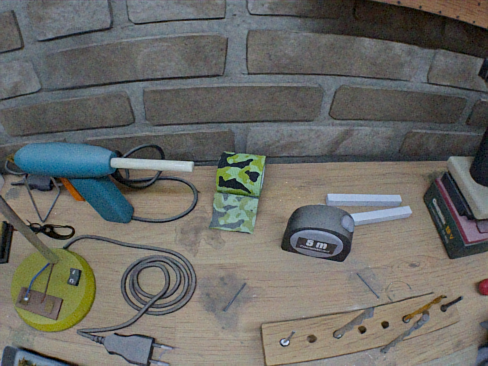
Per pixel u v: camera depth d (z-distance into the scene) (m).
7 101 0.334
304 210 0.310
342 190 0.405
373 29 0.296
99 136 0.402
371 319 0.256
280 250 0.343
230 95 0.362
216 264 0.330
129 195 0.397
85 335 0.253
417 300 0.265
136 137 0.404
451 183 0.327
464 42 0.296
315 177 0.422
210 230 0.361
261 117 0.390
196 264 0.329
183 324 0.279
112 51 0.301
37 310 0.256
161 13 0.274
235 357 0.256
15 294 0.268
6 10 0.234
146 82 0.342
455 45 0.301
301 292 0.306
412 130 0.416
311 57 0.325
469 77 0.336
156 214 0.376
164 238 0.352
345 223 0.289
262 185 0.401
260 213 0.379
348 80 0.352
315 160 0.462
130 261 0.329
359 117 0.396
